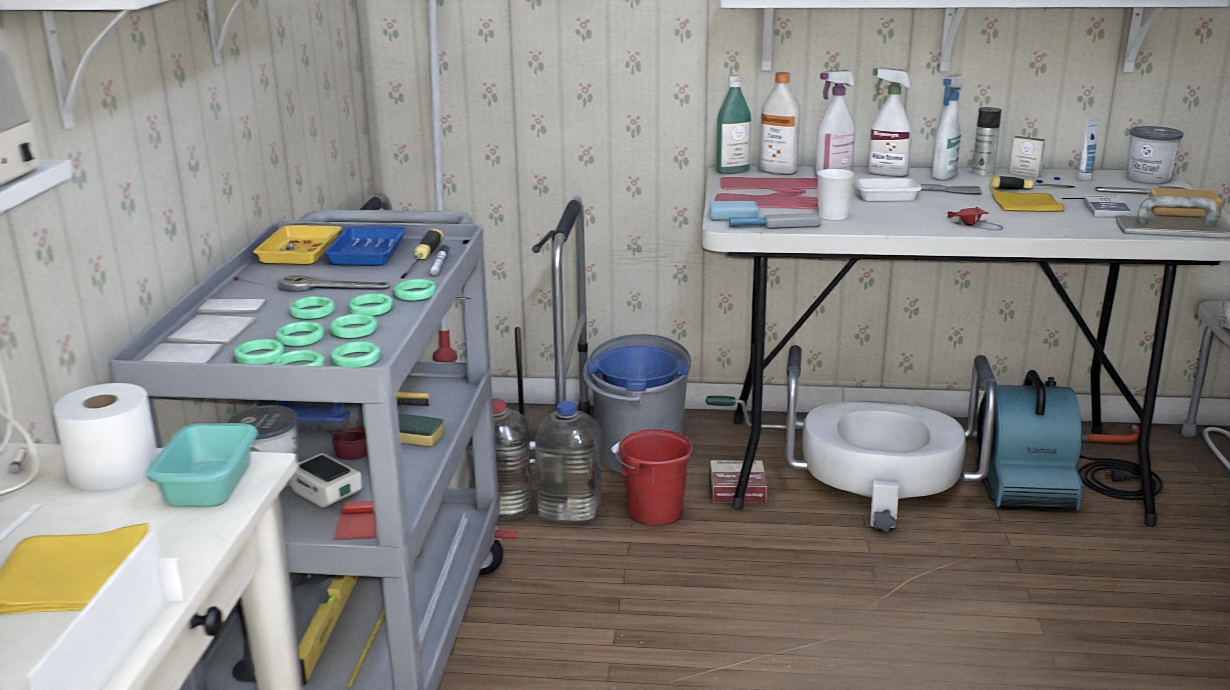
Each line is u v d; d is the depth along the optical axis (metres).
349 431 2.289
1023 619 2.540
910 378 3.406
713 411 3.487
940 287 3.289
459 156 3.282
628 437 2.952
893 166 3.045
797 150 3.075
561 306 2.880
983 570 2.712
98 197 1.888
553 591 2.661
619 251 3.344
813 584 2.671
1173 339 3.279
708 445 3.291
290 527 2.031
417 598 2.374
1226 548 2.780
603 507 2.994
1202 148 3.068
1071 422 2.928
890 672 2.386
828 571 2.718
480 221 3.351
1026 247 2.584
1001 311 3.298
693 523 2.917
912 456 2.861
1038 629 2.508
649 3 3.067
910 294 3.306
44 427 1.755
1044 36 2.999
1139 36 2.915
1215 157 3.073
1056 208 2.748
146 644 1.210
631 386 2.995
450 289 2.175
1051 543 2.811
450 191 3.325
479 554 2.500
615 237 3.329
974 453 3.225
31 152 1.360
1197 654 2.423
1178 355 3.296
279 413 2.169
